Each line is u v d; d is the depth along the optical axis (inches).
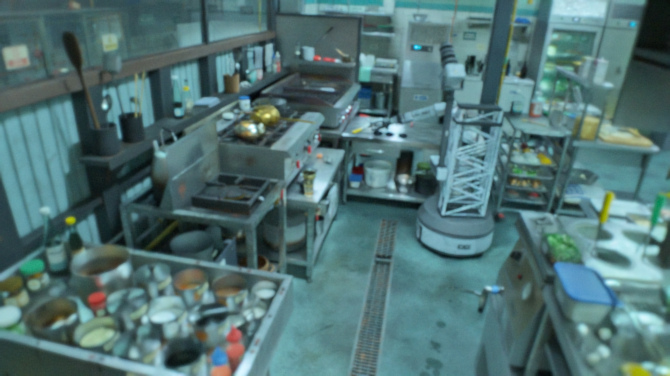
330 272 120.45
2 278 58.25
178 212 85.08
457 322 103.44
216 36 265.12
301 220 116.97
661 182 193.99
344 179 154.92
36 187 79.51
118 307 54.49
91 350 48.90
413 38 242.64
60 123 83.10
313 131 121.27
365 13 250.82
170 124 107.81
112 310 54.02
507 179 150.77
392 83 248.26
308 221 108.00
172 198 83.82
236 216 86.19
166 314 56.97
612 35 213.12
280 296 58.01
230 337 48.52
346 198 164.70
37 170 78.90
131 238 90.01
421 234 134.55
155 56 107.27
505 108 239.46
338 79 191.95
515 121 143.47
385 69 247.06
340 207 157.55
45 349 47.22
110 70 85.29
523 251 68.37
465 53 258.46
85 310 58.72
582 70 136.57
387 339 97.47
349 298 110.38
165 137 101.92
